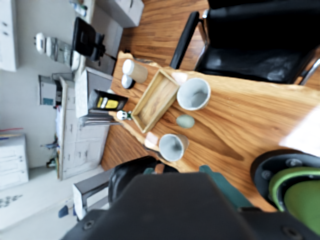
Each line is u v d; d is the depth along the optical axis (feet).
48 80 4.329
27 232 4.296
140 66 1.593
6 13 2.852
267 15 1.061
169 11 4.153
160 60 4.526
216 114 1.096
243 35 1.371
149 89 1.522
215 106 1.099
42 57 4.500
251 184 0.921
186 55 3.761
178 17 3.906
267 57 1.354
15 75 4.177
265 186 0.759
